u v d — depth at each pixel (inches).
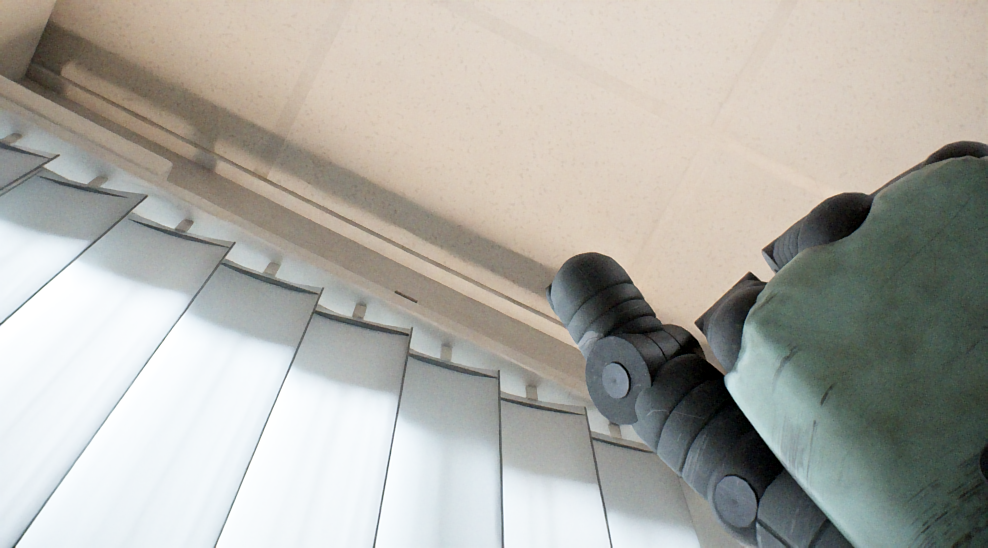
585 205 63.78
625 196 63.65
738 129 62.82
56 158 46.87
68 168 46.94
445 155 63.36
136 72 62.74
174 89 62.89
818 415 7.32
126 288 38.92
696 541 40.10
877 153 62.95
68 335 34.13
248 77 62.70
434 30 62.04
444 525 34.35
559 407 47.05
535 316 64.17
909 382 7.07
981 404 6.75
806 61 62.03
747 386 7.88
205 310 40.87
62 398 30.37
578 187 63.59
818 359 7.47
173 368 35.74
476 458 39.16
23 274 35.41
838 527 7.28
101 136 52.23
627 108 62.69
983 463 6.53
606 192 63.62
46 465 26.85
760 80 62.27
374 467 34.76
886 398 7.09
